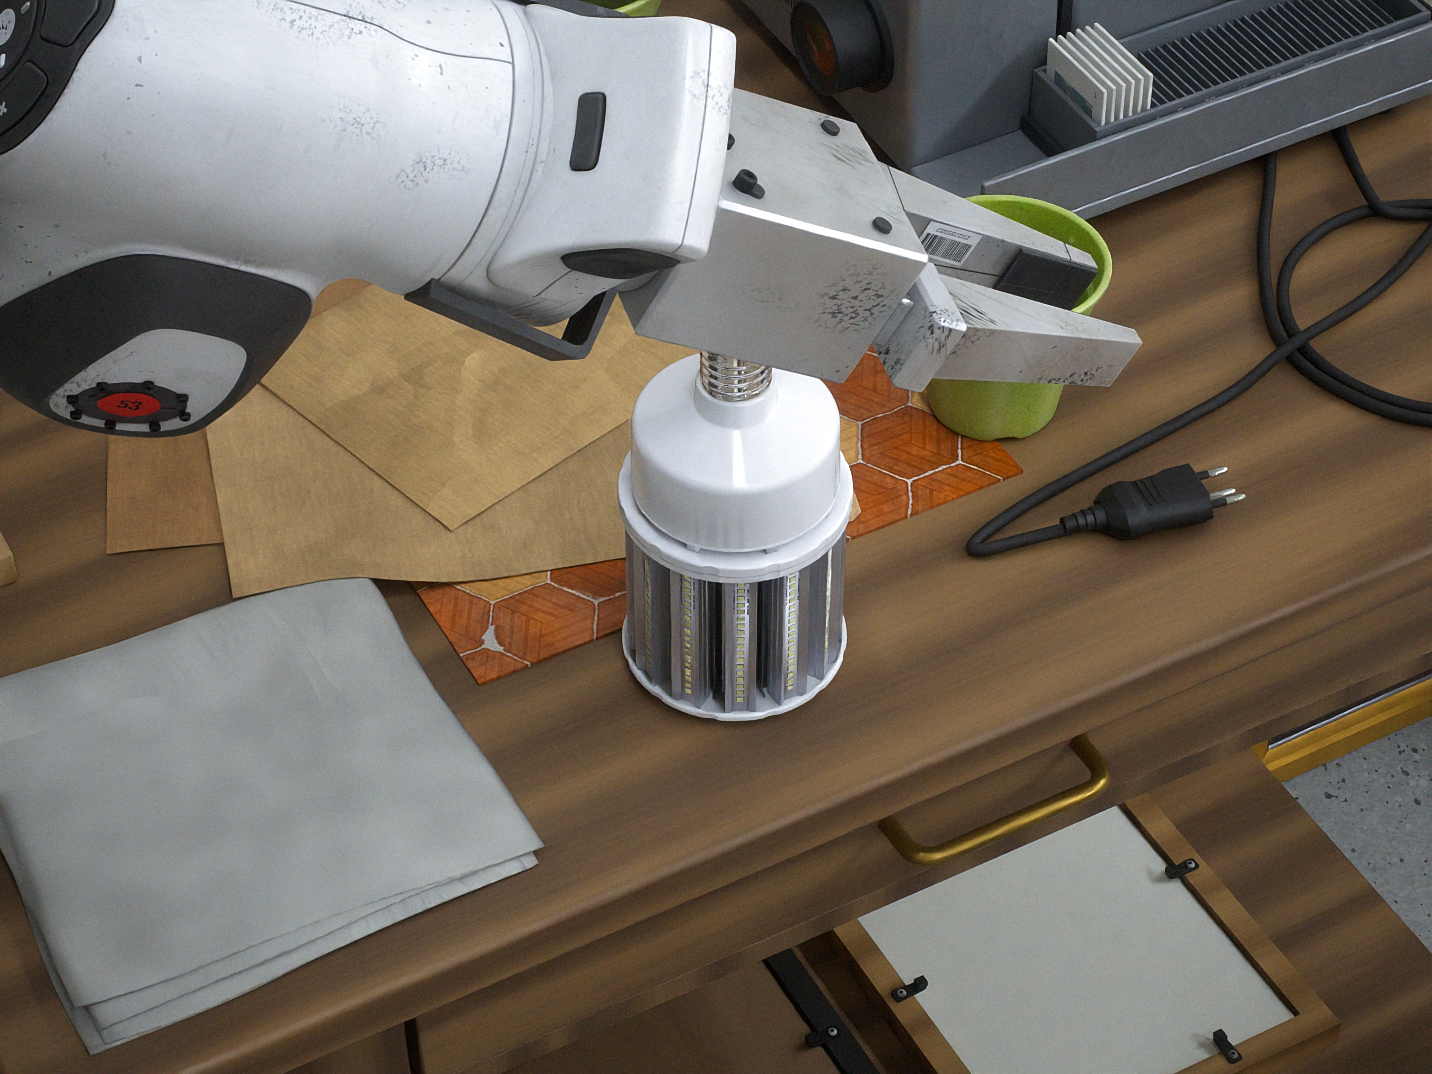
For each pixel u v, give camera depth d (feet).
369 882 4.475
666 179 2.911
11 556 4.891
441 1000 4.446
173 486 5.063
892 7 5.328
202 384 3.112
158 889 4.472
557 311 3.119
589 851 4.542
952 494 5.022
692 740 4.684
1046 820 4.898
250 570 4.898
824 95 5.743
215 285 3.005
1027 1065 6.560
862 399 5.176
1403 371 5.215
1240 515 4.990
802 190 3.218
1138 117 5.369
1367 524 4.973
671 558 4.490
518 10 3.059
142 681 4.691
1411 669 5.340
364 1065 4.654
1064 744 4.984
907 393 5.185
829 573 4.622
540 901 4.481
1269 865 6.980
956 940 6.784
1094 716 4.774
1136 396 5.182
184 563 4.950
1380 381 5.199
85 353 3.041
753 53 5.832
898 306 3.287
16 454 5.125
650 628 4.669
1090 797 4.911
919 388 3.314
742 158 3.203
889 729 4.693
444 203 2.978
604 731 4.698
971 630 4.828
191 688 4.705
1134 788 5.164
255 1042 4.322
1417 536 4.953
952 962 6.744
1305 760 7.997
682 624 4.601
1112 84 5.327
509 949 4.449
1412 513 4.988
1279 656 5.118
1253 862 6.986
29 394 3.124
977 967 6.734
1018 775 4.977
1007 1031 6.619
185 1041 4.323
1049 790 5.042
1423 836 7.889
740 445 4.418
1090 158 5.337
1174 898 6.854
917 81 5.371
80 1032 4.330
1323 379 5.178
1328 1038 6.620
